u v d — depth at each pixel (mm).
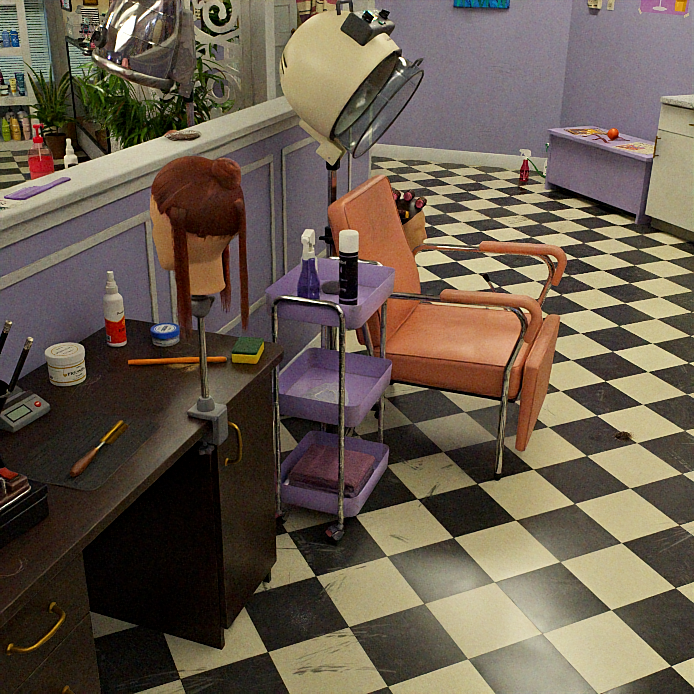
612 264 5290
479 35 7283
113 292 2257
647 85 6360
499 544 2789
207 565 2258
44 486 1605
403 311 3289
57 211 2167
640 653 2362
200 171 1719
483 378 3022
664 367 3987
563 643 2393
